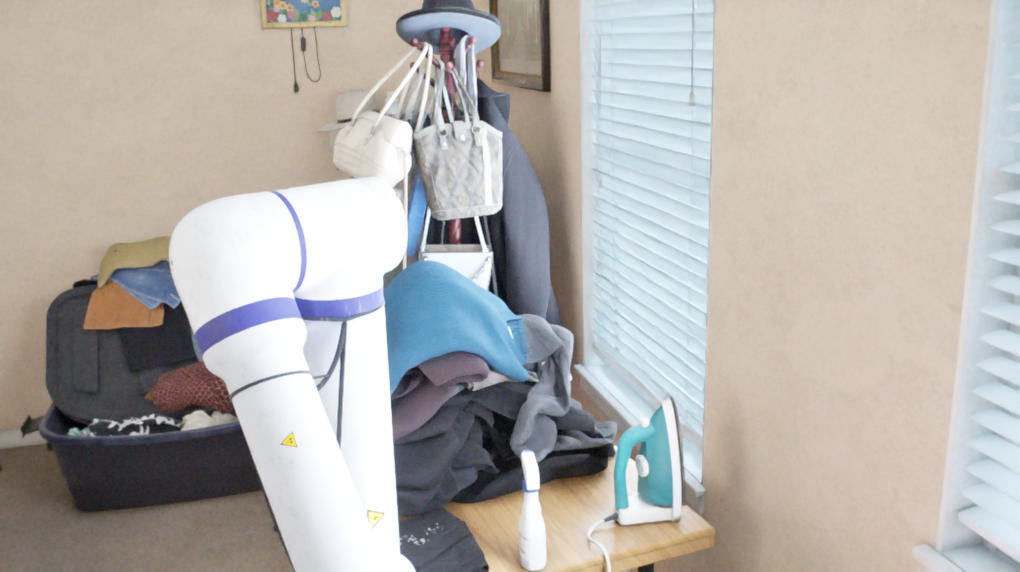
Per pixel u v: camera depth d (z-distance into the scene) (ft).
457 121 9.439
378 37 13.875
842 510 5.784
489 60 13.675
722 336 7.183
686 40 7.584
